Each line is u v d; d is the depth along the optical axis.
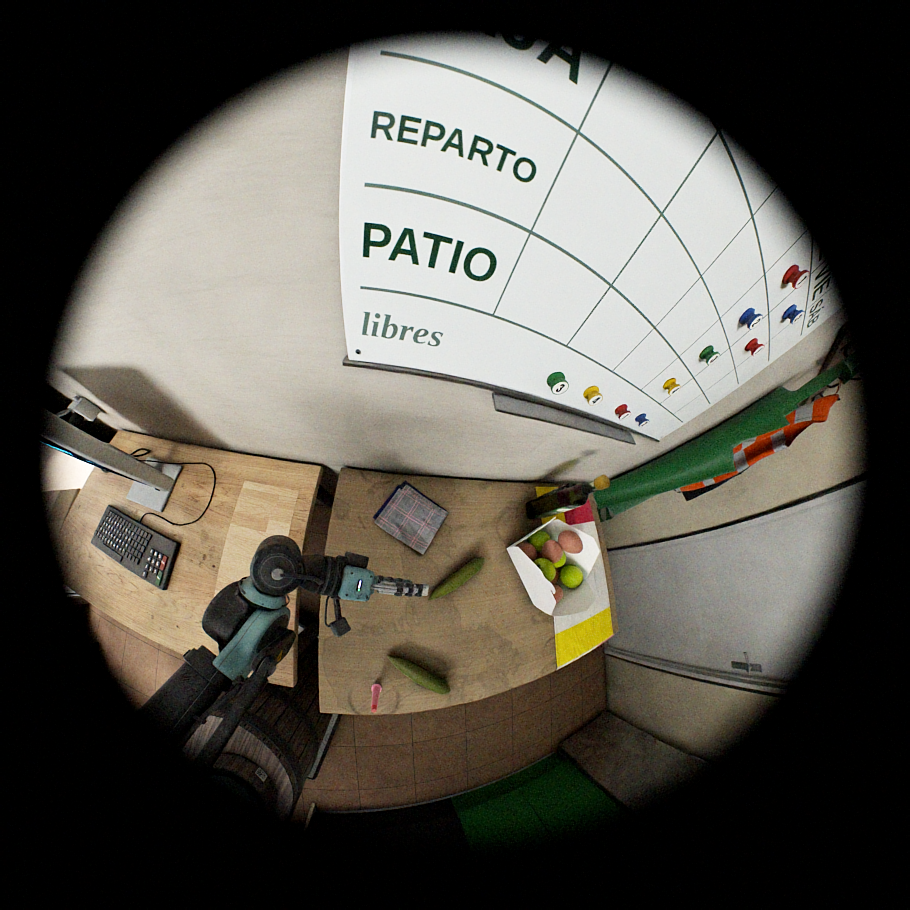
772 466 0.304
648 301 0.126
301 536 0.373
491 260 0.122
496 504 0.567
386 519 0.451
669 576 0.734
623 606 0.961
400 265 0.123
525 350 0.204
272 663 0.085
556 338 0.187
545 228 0.094
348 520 0.425
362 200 0.074
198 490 0.301
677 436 0.412
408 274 0.131
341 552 0.381
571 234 0.094
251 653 0.091
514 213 0.087
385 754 0.338
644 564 0.933
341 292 0.144
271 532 0.346
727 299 0.086
